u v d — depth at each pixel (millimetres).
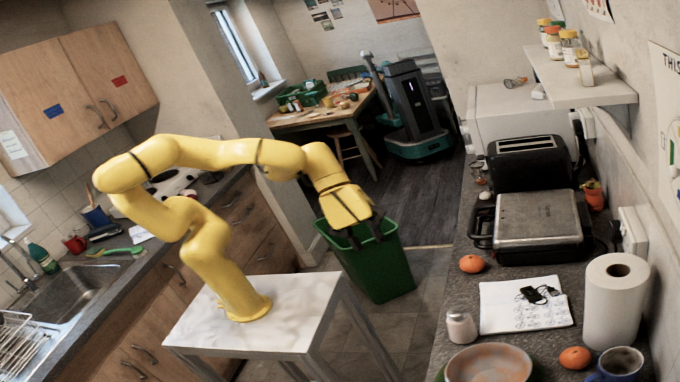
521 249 1071
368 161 3613
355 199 1037
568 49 862
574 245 1022
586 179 1394
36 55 1547
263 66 4139
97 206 2025
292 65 4428
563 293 982
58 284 1740
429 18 1705
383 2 3956
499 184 1375
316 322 1137
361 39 4283
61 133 1682
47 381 1133
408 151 3734
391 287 2340
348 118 3382
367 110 4257
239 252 2271
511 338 908
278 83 4065
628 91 692
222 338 1161
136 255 1710
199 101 2218
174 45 2019
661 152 611
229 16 3748
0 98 1429
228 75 2276
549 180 1321
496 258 1122
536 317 925
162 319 1716
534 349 860
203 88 2160
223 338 1160
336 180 1044
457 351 919
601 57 885
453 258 1221
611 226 878
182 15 1951
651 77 575
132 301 1595
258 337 1134
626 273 725
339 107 3538
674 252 615
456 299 1071
